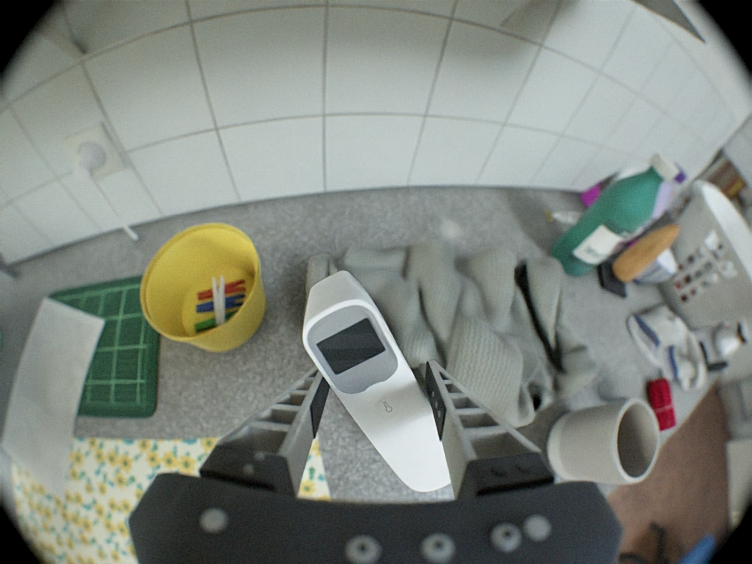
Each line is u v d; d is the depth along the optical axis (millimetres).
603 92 337
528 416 262
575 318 420
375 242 437
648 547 799
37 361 254
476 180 521
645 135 430
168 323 287
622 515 934
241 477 64
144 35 167
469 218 489
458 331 297
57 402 239
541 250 480
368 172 455
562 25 236
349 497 271
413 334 306
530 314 360
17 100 123
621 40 238
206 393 302
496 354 271
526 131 420
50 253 346
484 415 100
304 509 51
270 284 383
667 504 931
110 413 259
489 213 504
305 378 129
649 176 271
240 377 319
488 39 266
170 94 243
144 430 264
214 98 272
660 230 335
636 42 233
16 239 280
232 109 294
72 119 198
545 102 363
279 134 350
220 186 399
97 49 149
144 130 268
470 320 298
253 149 360
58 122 188
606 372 378
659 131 416
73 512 175
